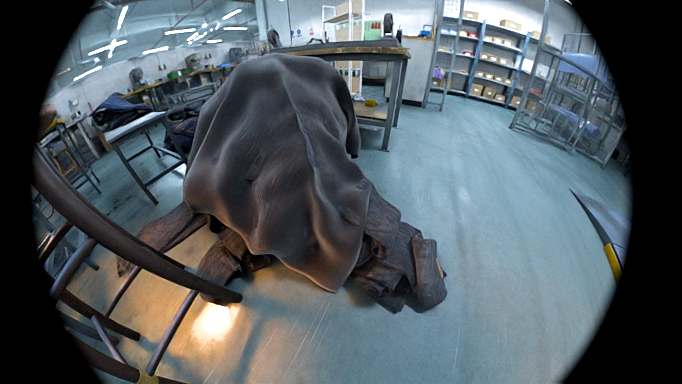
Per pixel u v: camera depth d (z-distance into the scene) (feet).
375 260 1.492
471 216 2.114
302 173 1.415
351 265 1.340
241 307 1.367
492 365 0.803
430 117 5.774
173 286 1.441
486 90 9.446
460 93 11.438
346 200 1.511
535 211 2.047
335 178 1.743
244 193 1.469
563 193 2.312
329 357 1.075
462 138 4.286
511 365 0.736
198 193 1.313
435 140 4.115
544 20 2.379
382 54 2.527
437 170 3.025
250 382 0.889
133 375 0.381
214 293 1.136
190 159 1.902
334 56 2.880
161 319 1.145
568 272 1.158
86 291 1.043
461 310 1.243
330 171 1.753
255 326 1.246
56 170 0.374
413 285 1.352
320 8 11.585
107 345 0.430
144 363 0.761
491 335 1.002
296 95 1.762
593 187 2.365
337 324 1.277
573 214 1.840
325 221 1.319
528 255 1.514
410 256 1.410
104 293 1.140
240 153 1.466
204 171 1.396
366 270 1.433
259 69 1.587
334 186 1.675
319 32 13.091
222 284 1.377
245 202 1.459
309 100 1.829
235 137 1.502
